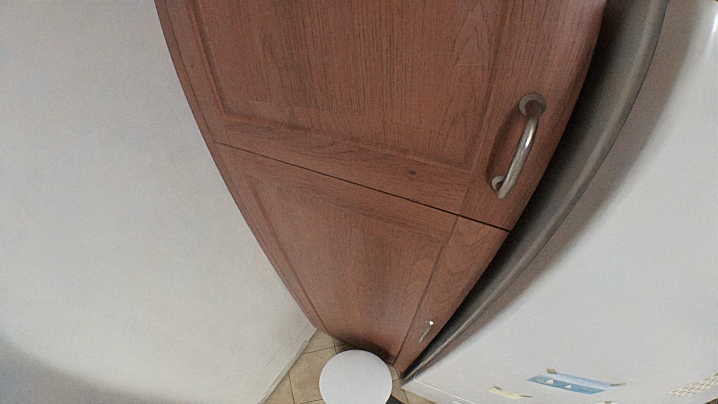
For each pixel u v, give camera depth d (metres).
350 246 0.510
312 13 0.227
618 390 0.251
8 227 0.195
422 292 0.511
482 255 0.340
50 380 0.232
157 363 0.532
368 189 0.367
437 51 0.201
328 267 0.649
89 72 0.271
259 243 0.820
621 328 0.175
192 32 0.321
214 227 0.644
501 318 0.266
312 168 0.399
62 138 0.266
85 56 0.253
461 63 0.201
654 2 0.075
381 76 0.244
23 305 0.214
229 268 0.738
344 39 0.233
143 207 0.447
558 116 0.183
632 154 0.107
